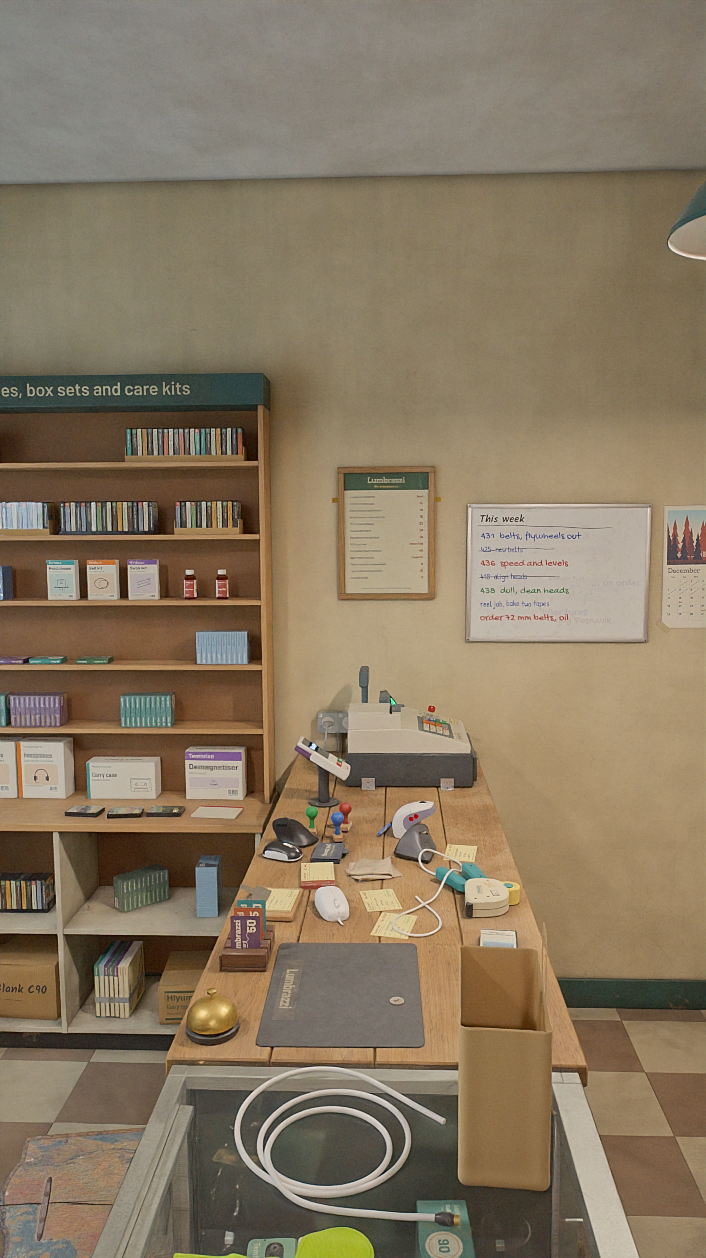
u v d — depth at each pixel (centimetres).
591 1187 109.6
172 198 297.0
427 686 311.8
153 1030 291.7
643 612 304.9
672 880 316.0
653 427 298.9
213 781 307.9
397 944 167.2
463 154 276.8
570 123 256.0
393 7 198.7
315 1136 132.9
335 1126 132.6
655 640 306.8
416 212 294.3
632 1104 267.4
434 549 304.8
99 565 301.2
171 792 316.9
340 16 202.1
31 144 268.0
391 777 269.3
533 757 313.1
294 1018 142.1
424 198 293.7
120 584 311.1
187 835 320.4
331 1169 133.4
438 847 218.8
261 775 316.7
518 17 202.8
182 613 311.4
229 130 259.3
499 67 224.8
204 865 297.0
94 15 201.1
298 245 297.0
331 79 230.3
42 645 314.7
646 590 303.6
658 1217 223.5
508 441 301.4
